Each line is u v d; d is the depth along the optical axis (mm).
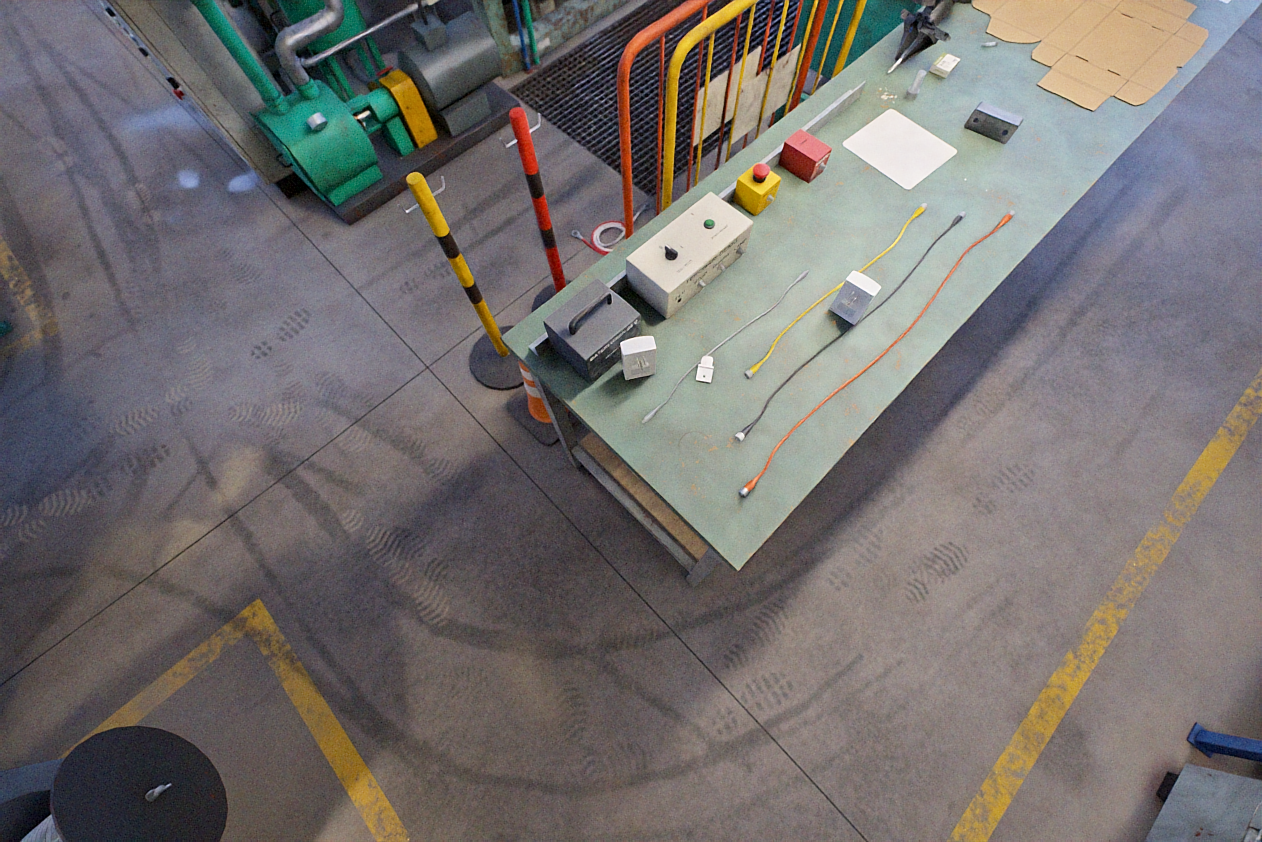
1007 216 1204
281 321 2174
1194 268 2186
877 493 1839
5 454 1961
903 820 1471
